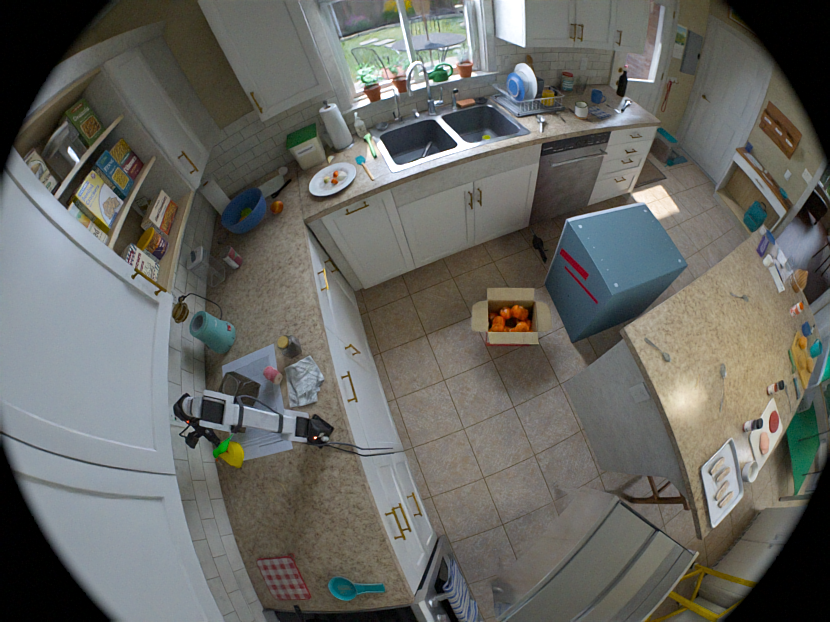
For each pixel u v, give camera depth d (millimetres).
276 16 687
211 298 1272
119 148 557
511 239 2198
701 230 1923
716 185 2073
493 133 1728
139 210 853
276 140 1481
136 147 640
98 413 317
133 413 419
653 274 1175
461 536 1393
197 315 1005
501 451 1586
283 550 734
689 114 1936
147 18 420
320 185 1455
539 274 2033
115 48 291
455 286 2104
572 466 1456
